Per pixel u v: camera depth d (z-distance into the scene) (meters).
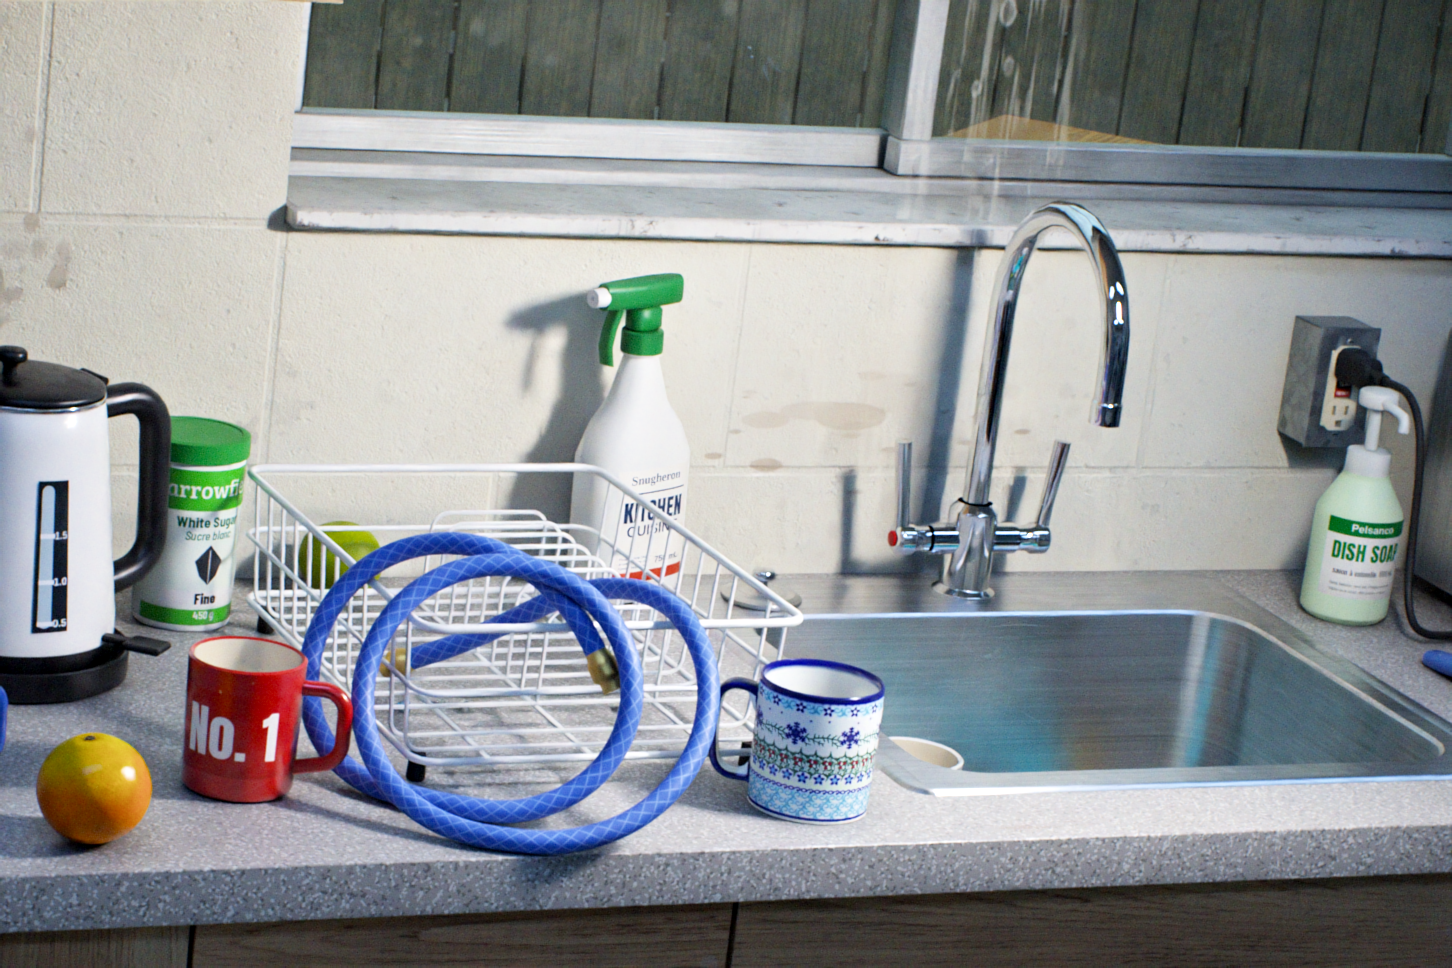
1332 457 3.827
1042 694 3.638
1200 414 3.759
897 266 3.596
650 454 3.466
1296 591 3.778
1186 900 3.197
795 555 3.648
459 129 3.556
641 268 3.505
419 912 2.903
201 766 2.951
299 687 2.952
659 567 3.509
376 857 2.887
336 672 3.160
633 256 3.499
